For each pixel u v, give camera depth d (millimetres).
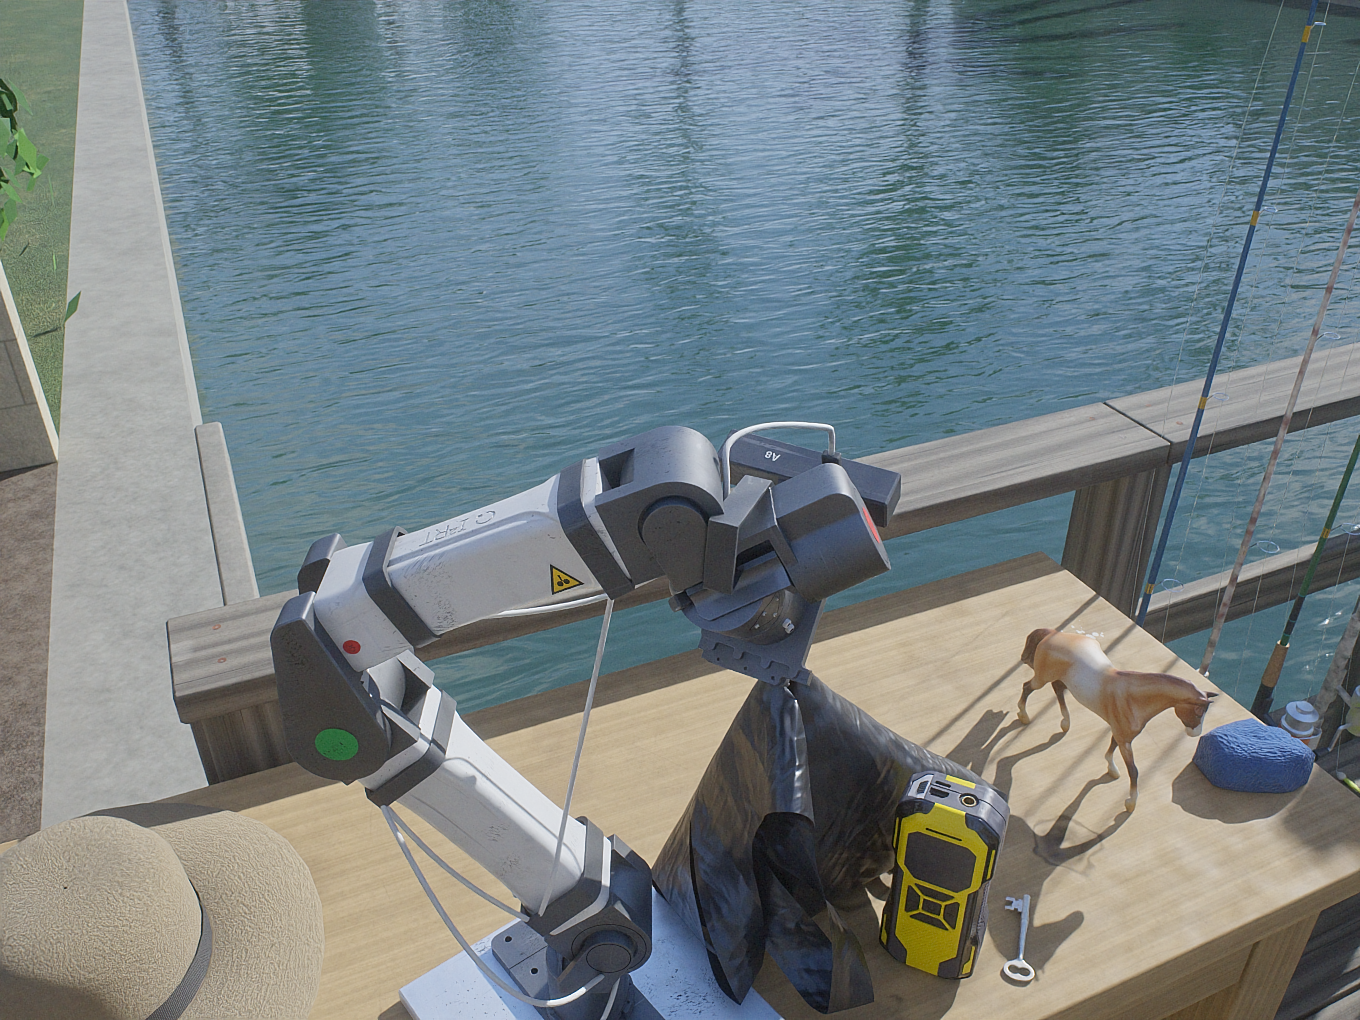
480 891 769
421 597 663
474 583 659
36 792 2304
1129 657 1299
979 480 1427
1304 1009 1871
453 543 657
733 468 784
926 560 4013
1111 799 1112
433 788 741
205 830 1074
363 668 680
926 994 929
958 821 848
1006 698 1240
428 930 985
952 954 911
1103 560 1622
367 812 1103
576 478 652
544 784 1134
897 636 1334
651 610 3770
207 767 1167
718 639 775
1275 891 1015
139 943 859
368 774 707
